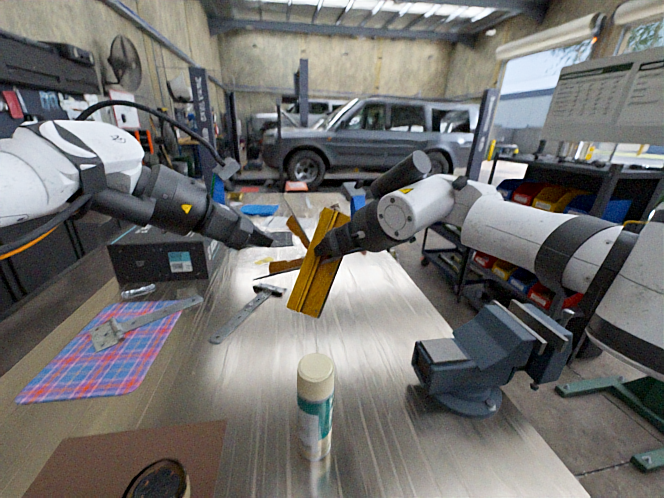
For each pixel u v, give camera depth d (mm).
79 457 510
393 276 1184
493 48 13950
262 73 15745
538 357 643
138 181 363
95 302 945
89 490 465
